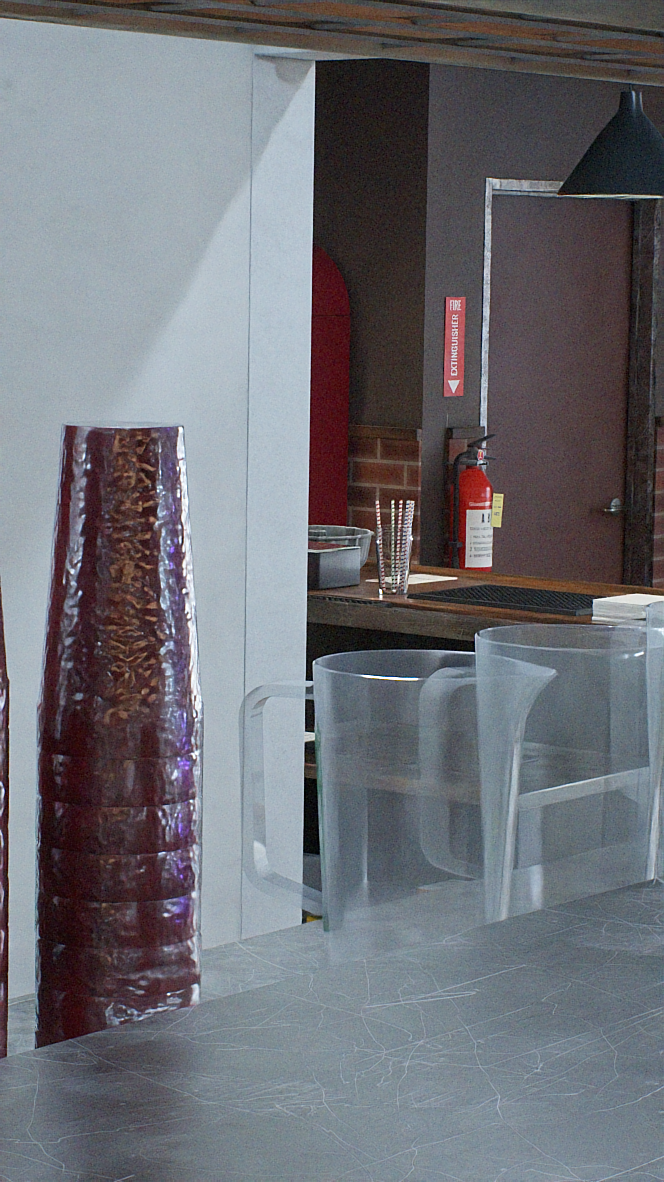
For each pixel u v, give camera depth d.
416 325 8.904
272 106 4.469
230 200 4.416
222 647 4.487
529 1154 1.014
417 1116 1.056
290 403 4.560
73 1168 0.990
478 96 8.999
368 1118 1.053
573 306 9.621
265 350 4.504
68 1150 1.010
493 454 9.345
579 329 9.658
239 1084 1.093
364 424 9.059
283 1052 1.138
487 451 9.319
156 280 4.305
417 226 8.873
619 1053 1.145
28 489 4.136
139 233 4.268
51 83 4.105
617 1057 1.140
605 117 9.536
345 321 9.004
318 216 9.111
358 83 8.973
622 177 6.181
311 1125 1.043
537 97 9.237
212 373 4.417
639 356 9.885
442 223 8.912
